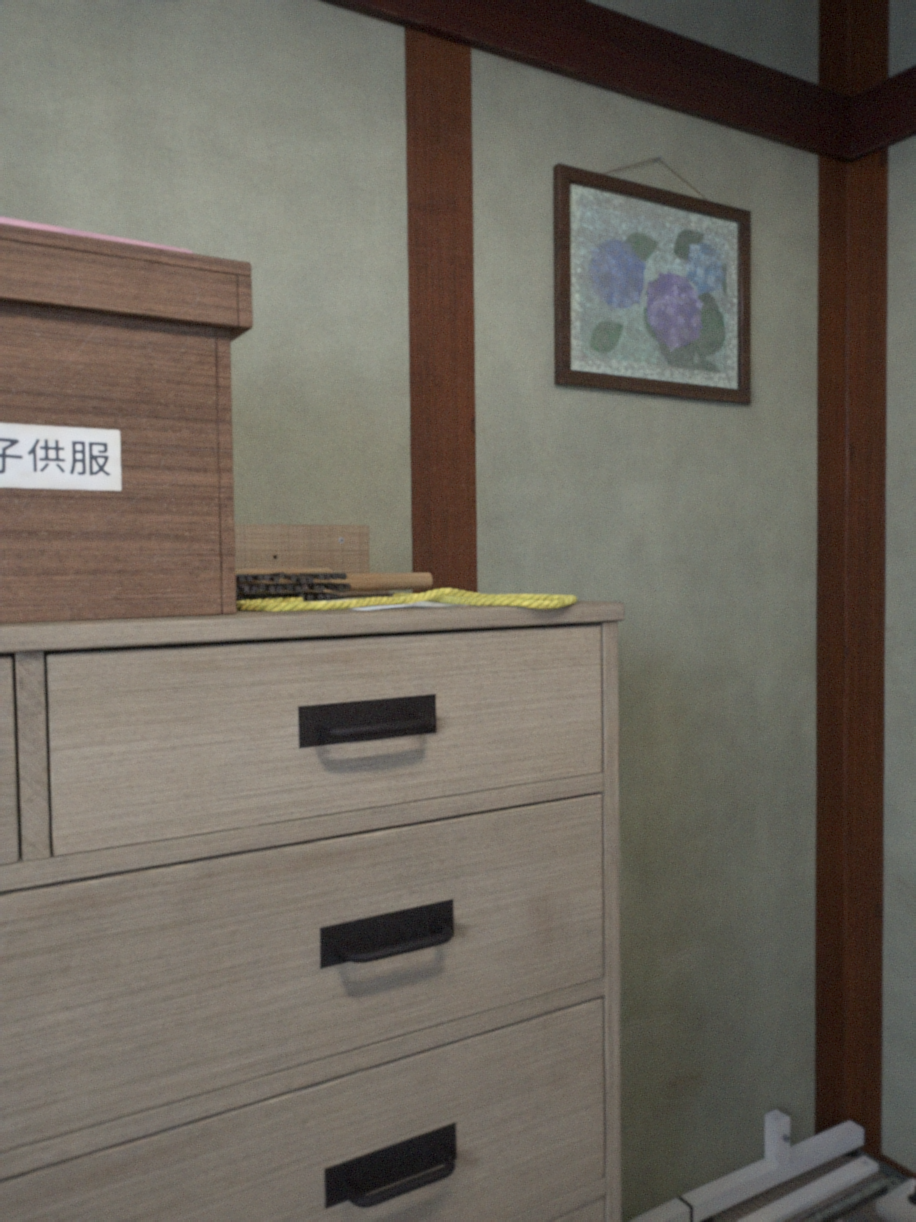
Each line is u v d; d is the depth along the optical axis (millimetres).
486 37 1316
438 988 833
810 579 1719
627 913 1523
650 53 1465
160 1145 714
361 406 1261
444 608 832
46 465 691
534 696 876
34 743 663
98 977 688
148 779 702
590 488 1459
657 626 1537
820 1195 1612
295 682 758
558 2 1375
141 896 702
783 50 1643
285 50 1194
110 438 714
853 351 1738
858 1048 1777
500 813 861
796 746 1714
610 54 1426
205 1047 730
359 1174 798
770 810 1684
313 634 757
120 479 718
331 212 1232
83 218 1080
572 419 1438
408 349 1294
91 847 683
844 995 1793
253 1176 752
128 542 723
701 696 1591
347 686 781
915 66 1594
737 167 1596
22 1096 665
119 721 690
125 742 693
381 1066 809
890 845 1707
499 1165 872
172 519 740
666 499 1538
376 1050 804
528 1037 884
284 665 753
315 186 1220
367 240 1259
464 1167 853
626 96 1472
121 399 718
